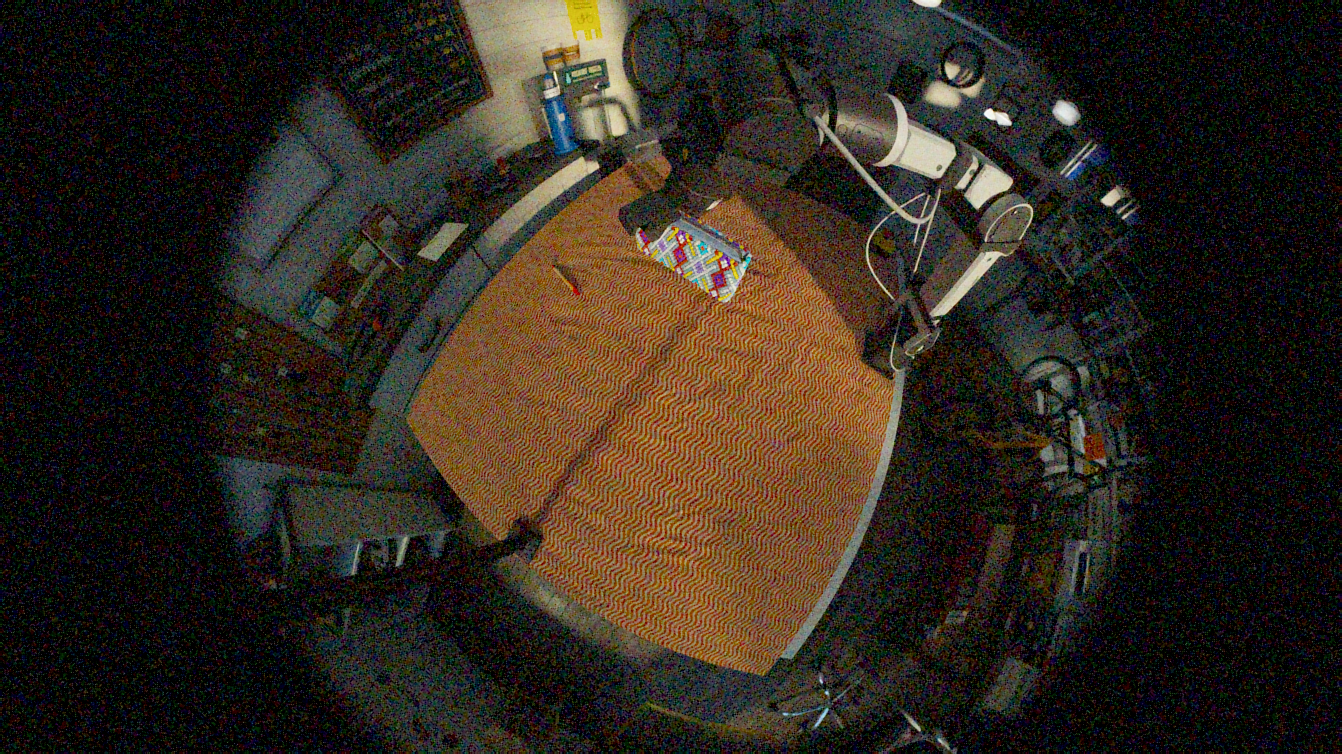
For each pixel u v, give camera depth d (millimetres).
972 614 585
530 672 662
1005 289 984
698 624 295
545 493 375
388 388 423
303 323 237
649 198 208
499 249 637
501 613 809
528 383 444
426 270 457
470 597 817
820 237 583
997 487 930
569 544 345
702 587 322
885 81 1506
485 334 486
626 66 781
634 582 325
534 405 429
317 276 244
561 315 495
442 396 434
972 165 70
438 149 431
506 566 929
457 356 469
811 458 393
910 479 1059
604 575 328
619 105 992
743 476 387
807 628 280
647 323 483
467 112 419
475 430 410
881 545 942
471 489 368
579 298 508
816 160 2337
